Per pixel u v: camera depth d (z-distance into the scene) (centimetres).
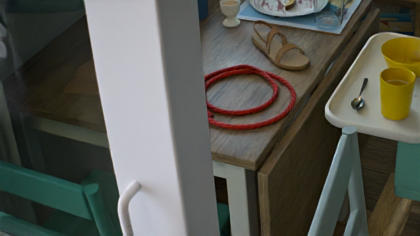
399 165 156.0
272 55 169.7
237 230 158.4
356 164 134.5
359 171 135.8
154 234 83.3
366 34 187.4
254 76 164.6
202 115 77.2
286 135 151.1
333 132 178.2
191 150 76.8
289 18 185.5
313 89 169.9
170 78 69.2
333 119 150.6
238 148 143.9
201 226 83.5
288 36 179.0
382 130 147.1
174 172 75.7
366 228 144.0
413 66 160.6
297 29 181.8
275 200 148.7
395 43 170.0
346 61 175.3
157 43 66.4
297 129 152.7
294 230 165.7
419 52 170.0
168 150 74.1
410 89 147.8
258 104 155.8
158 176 77.1
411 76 150.7
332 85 168.6
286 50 166.4
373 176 254.8
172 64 68.9
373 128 147.7
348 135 130.7
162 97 70.1
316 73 165.3
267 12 185.2
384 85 147.8
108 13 66.7
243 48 174.6
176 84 70.6
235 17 183.4
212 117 151.7
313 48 174.2
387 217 186.7
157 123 72.5
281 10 187.8
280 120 151.1
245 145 144.6
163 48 66.9
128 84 71.0
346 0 193.5
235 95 158.6
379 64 169.9
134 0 64.6
